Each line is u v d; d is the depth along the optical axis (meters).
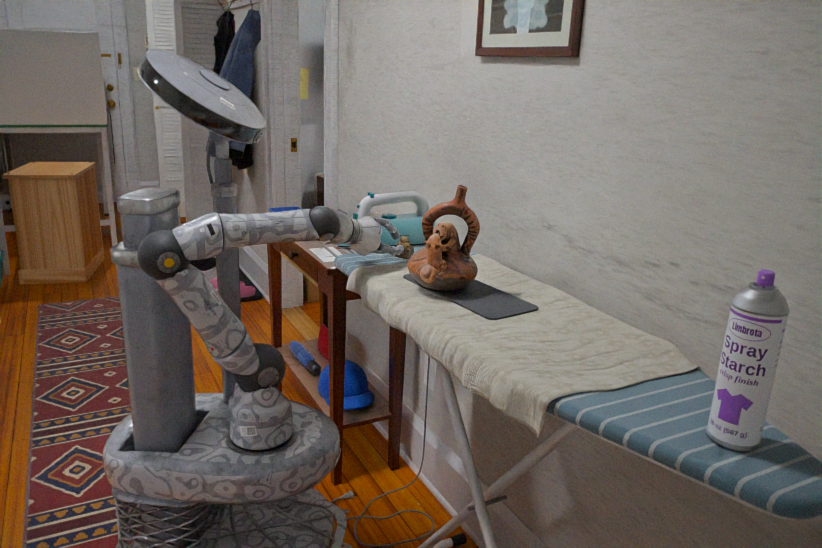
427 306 1.315
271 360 1.419
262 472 1.399
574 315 1.301
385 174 2.324
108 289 4.001
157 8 5.316
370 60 2.337
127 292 1.345
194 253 1.255
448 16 1.848
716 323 1.167
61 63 4.341
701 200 1.168
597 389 0.999
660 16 1.205
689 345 1.224
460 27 1.800
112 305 3.733
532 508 1.733
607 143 1.356
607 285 1.399
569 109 1.447
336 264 1.630
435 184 2.013
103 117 4.540
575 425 0.957
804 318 1.023
